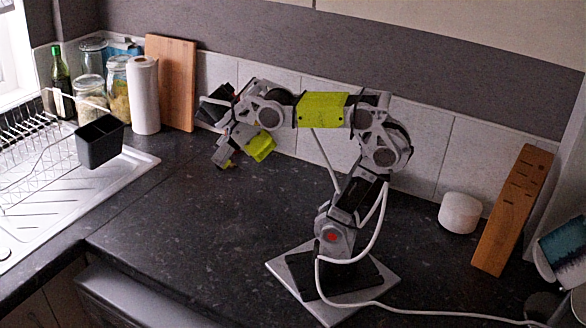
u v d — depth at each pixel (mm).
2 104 1285
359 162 734
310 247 969
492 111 987
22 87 1392
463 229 1032
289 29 1136
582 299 731
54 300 933
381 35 1030
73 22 1340
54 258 890
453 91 1011
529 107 940
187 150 1306
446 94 1023
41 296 892
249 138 757
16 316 832
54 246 921
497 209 873
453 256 983
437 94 1033
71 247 927
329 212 786
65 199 1080
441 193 1143
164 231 998
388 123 713
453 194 1066
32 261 874
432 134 1079
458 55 966
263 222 1051
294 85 1201
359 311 838
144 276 886
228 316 811
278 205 1110
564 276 657
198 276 890
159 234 988
